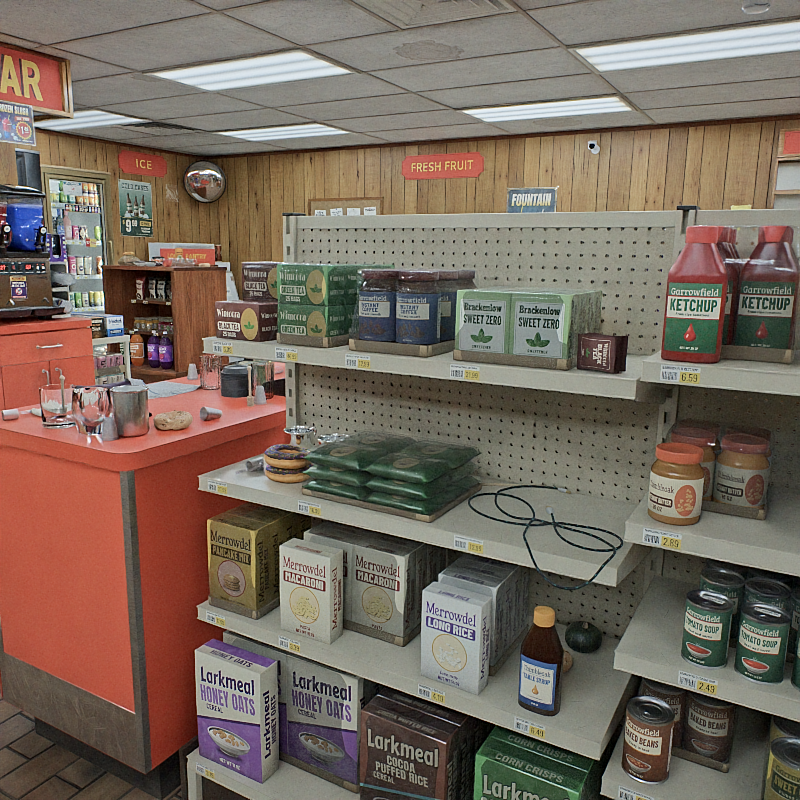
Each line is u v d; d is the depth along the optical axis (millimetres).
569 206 6280
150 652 1628
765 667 1072
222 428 1723
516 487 1527
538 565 1210
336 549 1469
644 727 1161
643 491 1445
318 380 1804
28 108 3919
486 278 1556
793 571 1016
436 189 6876
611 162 6048
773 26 3307
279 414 1905
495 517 1355
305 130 6326
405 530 1332
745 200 5602
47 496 1670
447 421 1641
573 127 6021
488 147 6554
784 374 1007
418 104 5199
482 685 1318
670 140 5796
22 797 1716
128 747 1671
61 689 1771
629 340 1411
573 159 6198
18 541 1760
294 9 3201
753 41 3540
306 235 1750
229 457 1785
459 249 1557
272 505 1484
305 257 1762
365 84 4609
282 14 3271
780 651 1068
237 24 3425
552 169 6301
